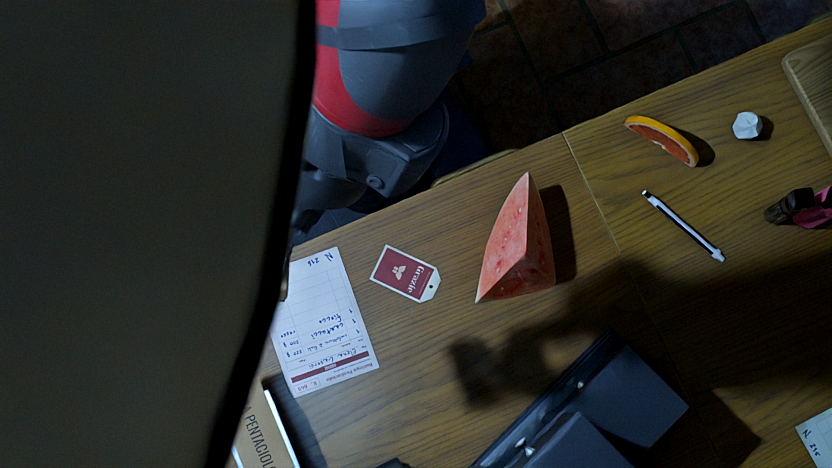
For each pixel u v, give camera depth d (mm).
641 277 1225
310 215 807
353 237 1235
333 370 1206
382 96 648
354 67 637
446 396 1202
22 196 86
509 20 2231
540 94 2201
